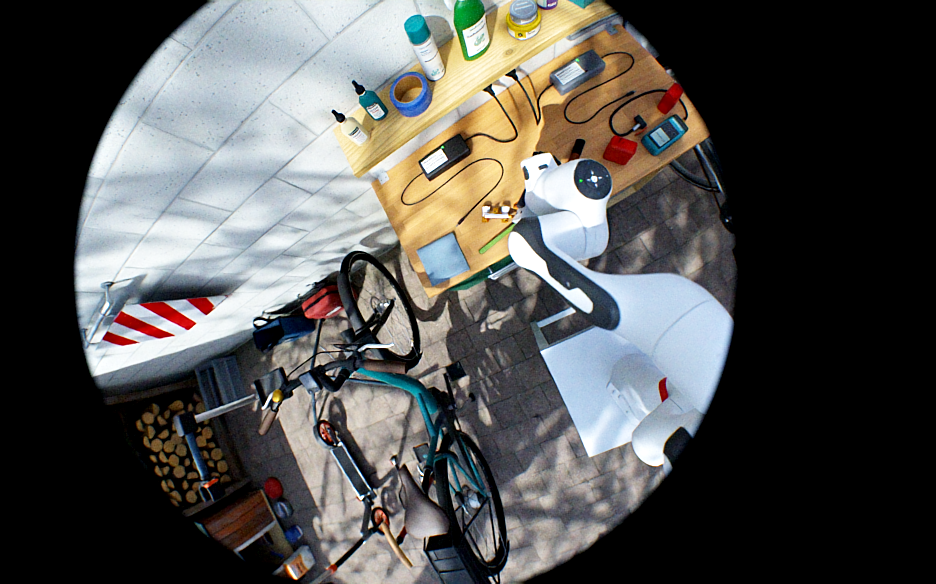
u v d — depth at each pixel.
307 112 0.730
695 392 0.252
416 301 1.953
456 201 1.035
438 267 1.039
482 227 0.997
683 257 1.401
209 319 1.663
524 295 1.708
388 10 0.569
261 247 1.231
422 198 1.084
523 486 1.627
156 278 1.036
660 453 0.463
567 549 1.477
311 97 0.693
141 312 1.027
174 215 0.810
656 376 0.638
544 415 1.621
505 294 1.748
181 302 1.150
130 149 0.552
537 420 1.633
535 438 1.628
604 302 0.352
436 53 0.636
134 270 0.922
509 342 1.723
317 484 2.164
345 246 1.644
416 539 1.843
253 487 2.424
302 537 2.200
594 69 0.840
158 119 0.536
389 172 1.141
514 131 0.974
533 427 1.638
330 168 0.981
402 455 1.922
